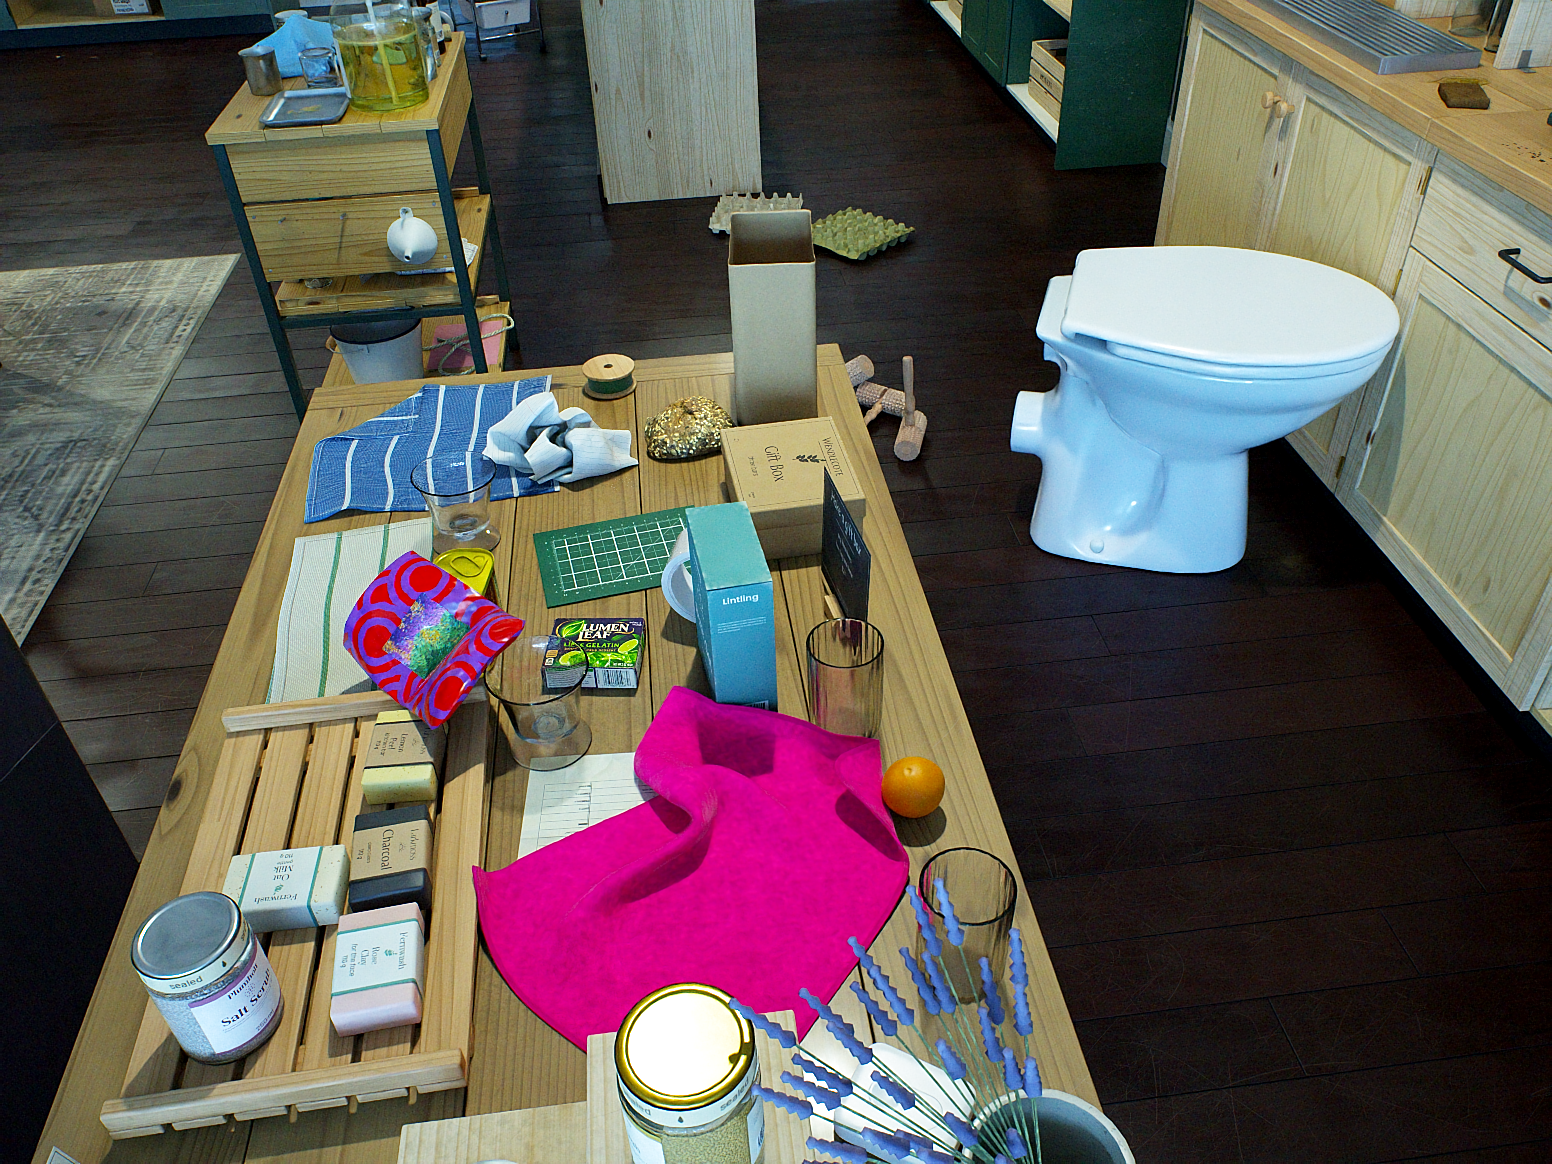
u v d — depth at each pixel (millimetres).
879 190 4383
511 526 1342
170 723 2326
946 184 4408
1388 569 2569
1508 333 2024
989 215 4167
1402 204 2274
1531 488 2018
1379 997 1788
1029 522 2751
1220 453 2395
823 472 1287
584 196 4429
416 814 955
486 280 3879
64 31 6339
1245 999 1793
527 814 1013
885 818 969
